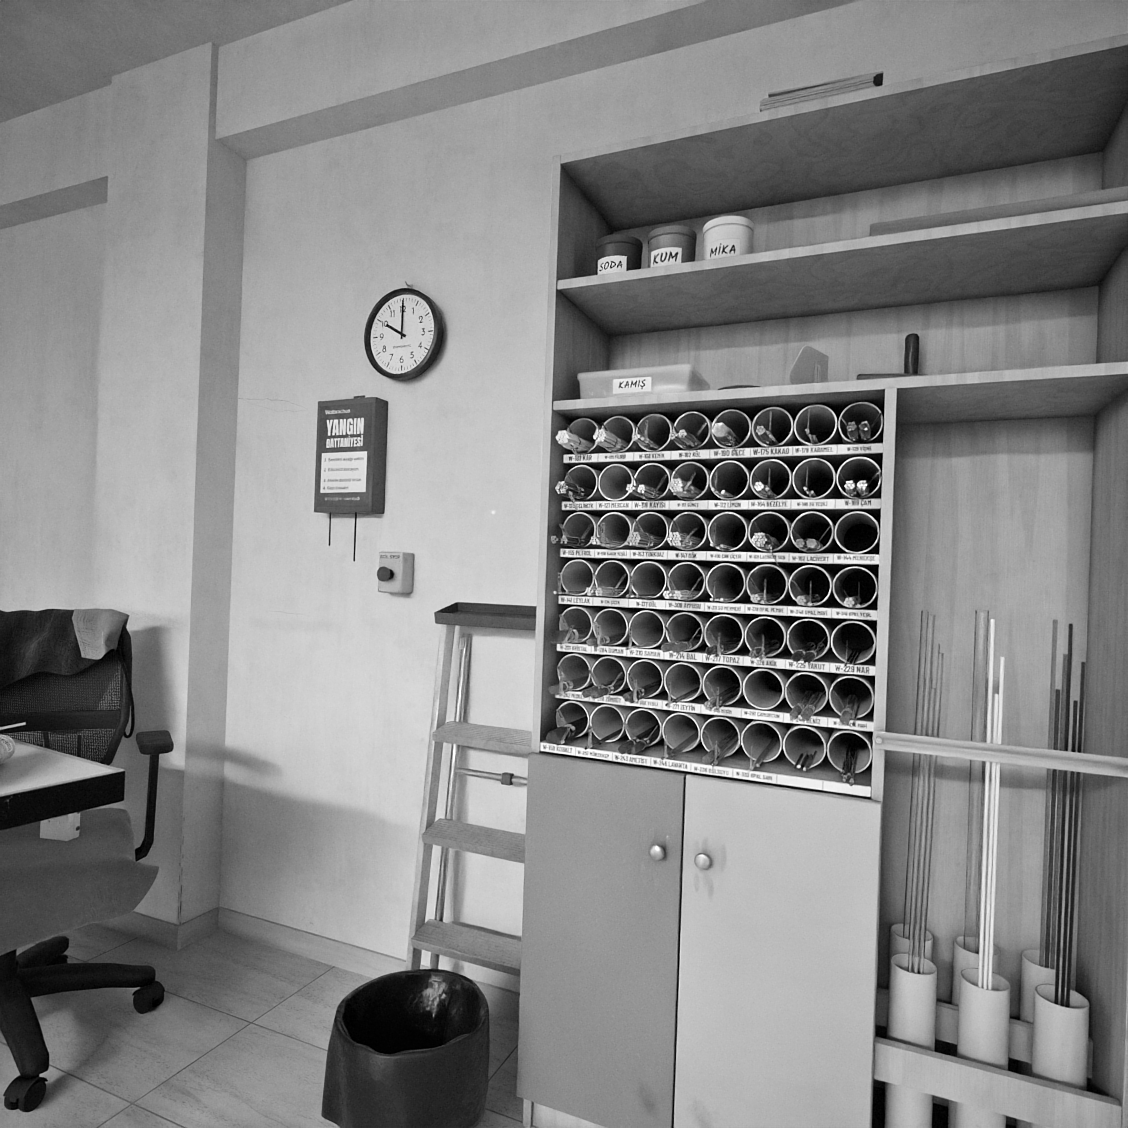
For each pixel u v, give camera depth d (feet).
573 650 4.970
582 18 5.579
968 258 4.188
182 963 6.746
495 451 6.246
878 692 4.025
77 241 8.481
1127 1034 3.559
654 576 5.290
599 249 5.047
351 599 6.826
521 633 6.119
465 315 6.388
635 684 4.514
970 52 4.870
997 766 3.849
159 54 7.236
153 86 7.341
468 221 6.392
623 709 4.927
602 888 4.572
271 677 7.198
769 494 4.445
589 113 5.954
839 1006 4.015
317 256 7.058
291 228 7.194
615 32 5.527
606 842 4.567
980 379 3.867
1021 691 4.626
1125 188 3.674
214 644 7.273
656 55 5.736
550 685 4.957
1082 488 4.516
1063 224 3.765
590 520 5.339
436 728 5.992
